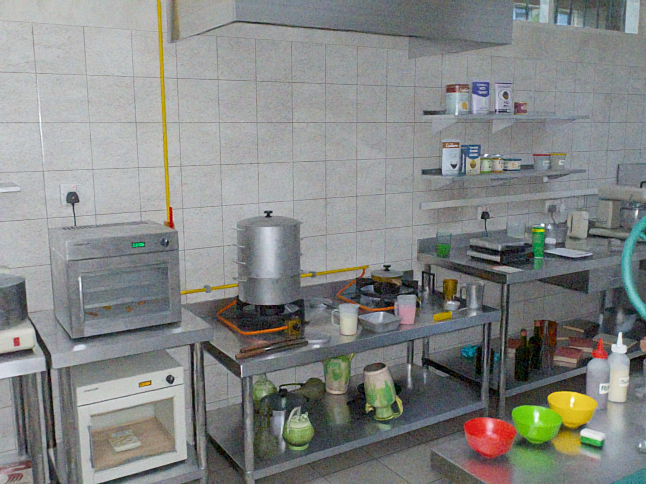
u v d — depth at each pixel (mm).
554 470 1498
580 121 4440
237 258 3227
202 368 2570
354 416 3143
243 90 3116
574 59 4319
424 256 3766
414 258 3834
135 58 2831
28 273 2727
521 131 4153
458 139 3698
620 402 1865
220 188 3126
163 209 2993
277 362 2599
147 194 2944
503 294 3302
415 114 3684
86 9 2699
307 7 2410
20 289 2274
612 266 3692
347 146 3474
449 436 3314
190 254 3094
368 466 3025
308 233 3423
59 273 2473
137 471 2577
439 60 3719
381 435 2982
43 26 2624
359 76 3450
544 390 3885
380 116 3559
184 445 2668
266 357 2593
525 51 4069
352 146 3491
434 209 3861
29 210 2694
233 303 3196
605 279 3675
